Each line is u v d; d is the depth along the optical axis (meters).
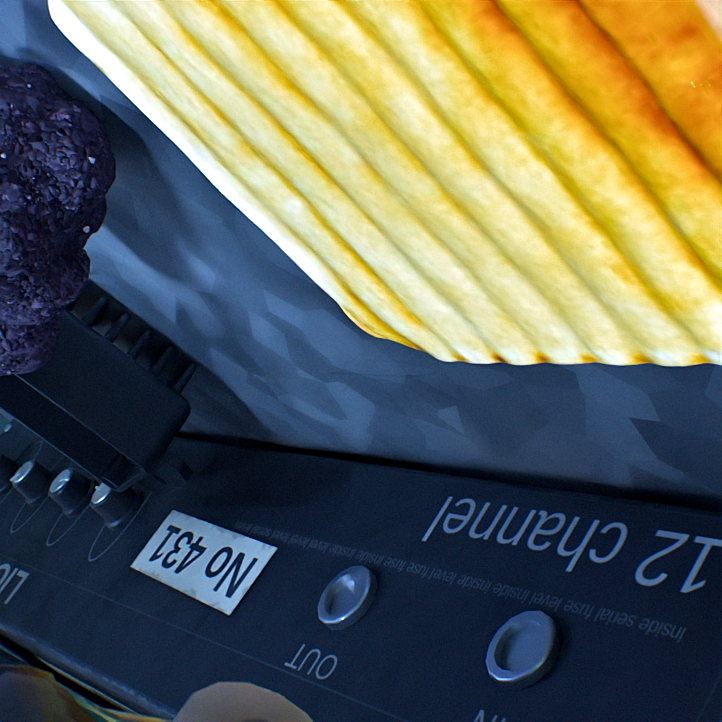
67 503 0.465
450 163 0.171
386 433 0.344
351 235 0.206
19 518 0.502
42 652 0.419
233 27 0.176
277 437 0.404
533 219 0.173
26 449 0.549
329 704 0.296
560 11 0.137
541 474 0.306
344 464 0.364
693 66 0.136
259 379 0.367
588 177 0.157
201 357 0.381
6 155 0.262
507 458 0.310
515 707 0.256
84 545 0.444
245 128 0.196
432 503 0.322
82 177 0.268
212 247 0.306
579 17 0.137
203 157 0.214
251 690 0.069
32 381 0.360
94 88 0.271
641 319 0.176
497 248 0.185
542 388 0.267
